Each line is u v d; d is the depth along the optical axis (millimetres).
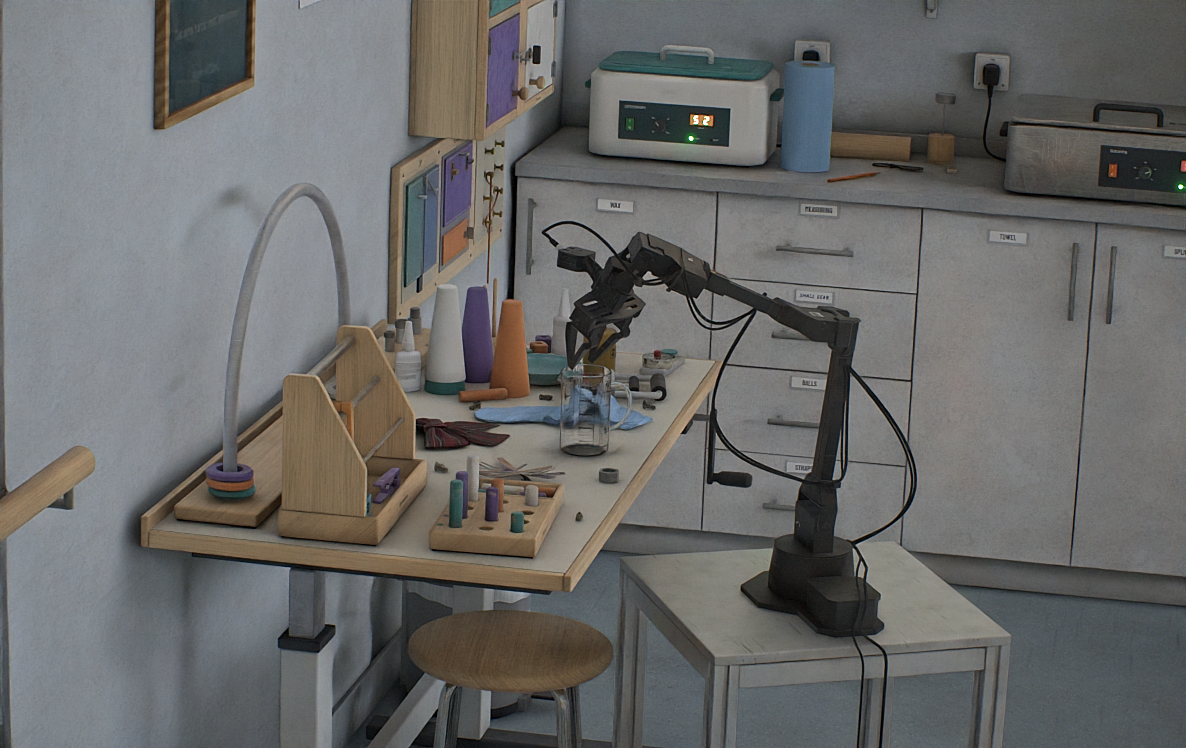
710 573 4820
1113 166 6440
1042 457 6580
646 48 7081
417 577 4414
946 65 6943
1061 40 6873
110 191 4214
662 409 5152
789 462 6702
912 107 6982
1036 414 6561
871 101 6999
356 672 5748
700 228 6623
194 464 4686
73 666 4222
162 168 4421
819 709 5942
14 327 3904
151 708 4573
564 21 7105
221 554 4367
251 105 4814
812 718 5893
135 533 4440
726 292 4547
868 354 6609
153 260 4418
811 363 6641
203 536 4372
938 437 6619
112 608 4366
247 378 4919
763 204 6581
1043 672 6189
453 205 6081
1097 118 6459
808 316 4562
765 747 5734
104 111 4162
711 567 4850
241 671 5017
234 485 4444
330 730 4560
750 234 6603
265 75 4872
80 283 4129
